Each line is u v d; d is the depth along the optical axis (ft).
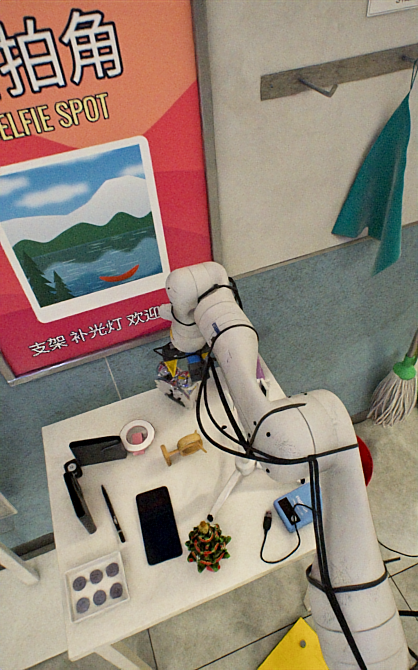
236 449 3.118
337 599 1.498
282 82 2.569
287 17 2.358
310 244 3.537
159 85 2.338
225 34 2.307
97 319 3.246
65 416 3.863
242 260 3.393
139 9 2.086
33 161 2.367
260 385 2.421
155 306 3.362
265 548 2.817
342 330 4.496
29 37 2.009
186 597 2.659
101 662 4.443
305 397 1.655
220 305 2.081
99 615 2.630
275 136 2.797
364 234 3.680
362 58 2.644
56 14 1.988
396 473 5.567
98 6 2.023
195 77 2.375
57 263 2.824
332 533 1.610
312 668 4.245
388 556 4.911
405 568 4.815
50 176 2.450
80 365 3.518
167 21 2.158
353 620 1.463
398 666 1.454
